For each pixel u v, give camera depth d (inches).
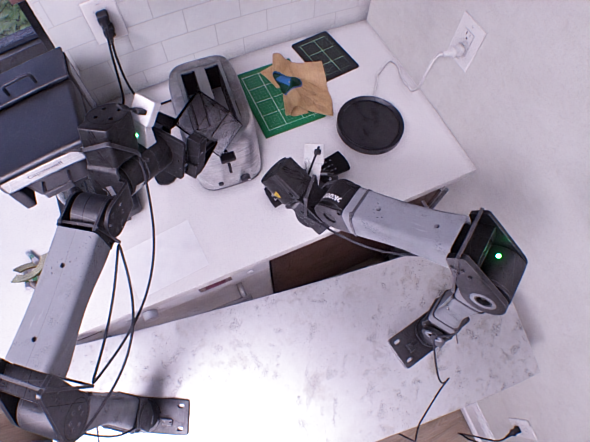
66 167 26.31
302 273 53.46
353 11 44.33
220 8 36.80
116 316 32.24
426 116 40.66
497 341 31.94
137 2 32.30
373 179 37.58
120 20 32.92
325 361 31.40
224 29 39.38
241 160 33.43
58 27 30.72
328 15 43.43
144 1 32.53
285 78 39.73
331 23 44.79
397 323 32.63
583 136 24.84
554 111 26.54
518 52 27.51
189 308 43.26
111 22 32.52
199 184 37.20
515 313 32.88
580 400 33.47
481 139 36.03
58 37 31.57
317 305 33.20
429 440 59.53
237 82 32.63
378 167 38.11
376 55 44.03
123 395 23.98
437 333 26.97
